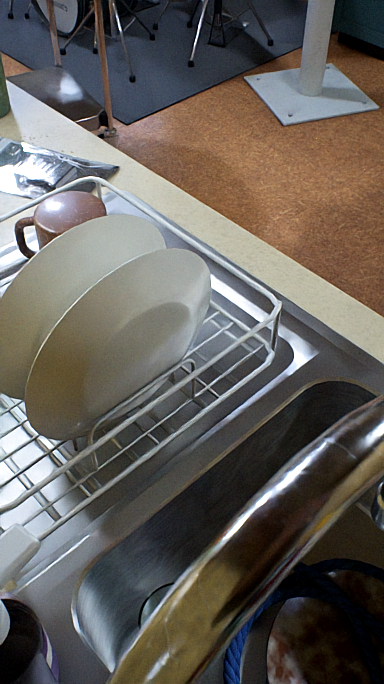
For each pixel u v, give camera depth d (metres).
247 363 0.699
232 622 0.179
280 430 0.679
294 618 0.667
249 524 0.185
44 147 0.983
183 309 0.539
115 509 0.579
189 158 2.595
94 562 0.546
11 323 0.511
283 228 2.292
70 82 2.556
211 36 3.366
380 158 2.596
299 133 2.724
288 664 0.639
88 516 0.579
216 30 3.223
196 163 2.571
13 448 0.627
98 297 0.471
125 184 0.917
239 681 0.633
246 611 0.181
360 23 3.124
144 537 0.586
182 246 0.821
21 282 0.497
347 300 0.759
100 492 0.573
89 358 0.488
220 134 2.718
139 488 0.595
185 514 0.622
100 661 0.493
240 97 2.934
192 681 0.181
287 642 0.651
